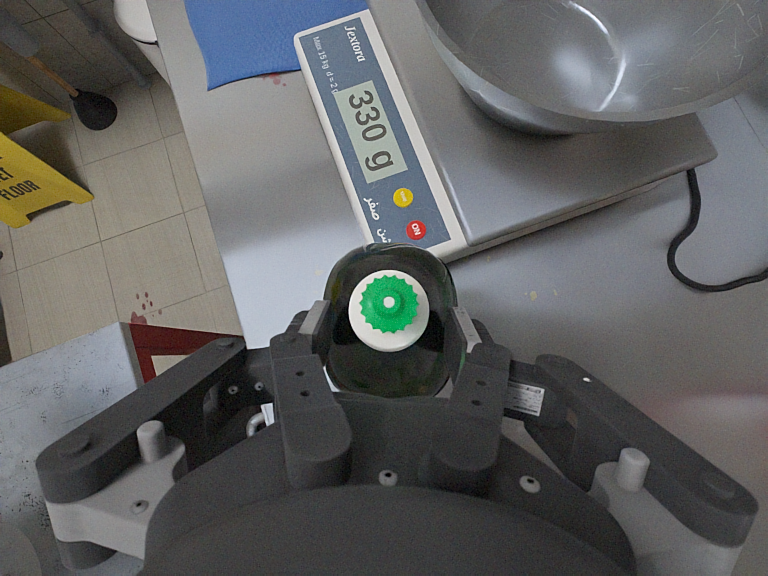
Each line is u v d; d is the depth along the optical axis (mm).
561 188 330
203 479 71
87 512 73
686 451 82
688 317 397
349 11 474
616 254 411
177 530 62
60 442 77
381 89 377
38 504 400
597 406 97
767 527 361
